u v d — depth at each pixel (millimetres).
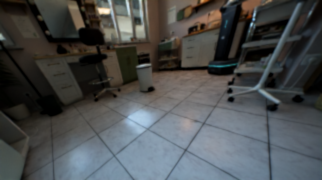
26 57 1494
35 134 1005
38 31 1504
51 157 692
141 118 953
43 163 656
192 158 525
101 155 638
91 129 923
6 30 1380
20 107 1388
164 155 567
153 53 3328
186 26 2651
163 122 842
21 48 1411
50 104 1299
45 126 1127
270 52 1884
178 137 669
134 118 973
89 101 1691
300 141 514
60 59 1429
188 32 2441
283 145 509
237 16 1441
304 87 877
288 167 424
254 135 589
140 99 1395
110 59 1930
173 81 1970
